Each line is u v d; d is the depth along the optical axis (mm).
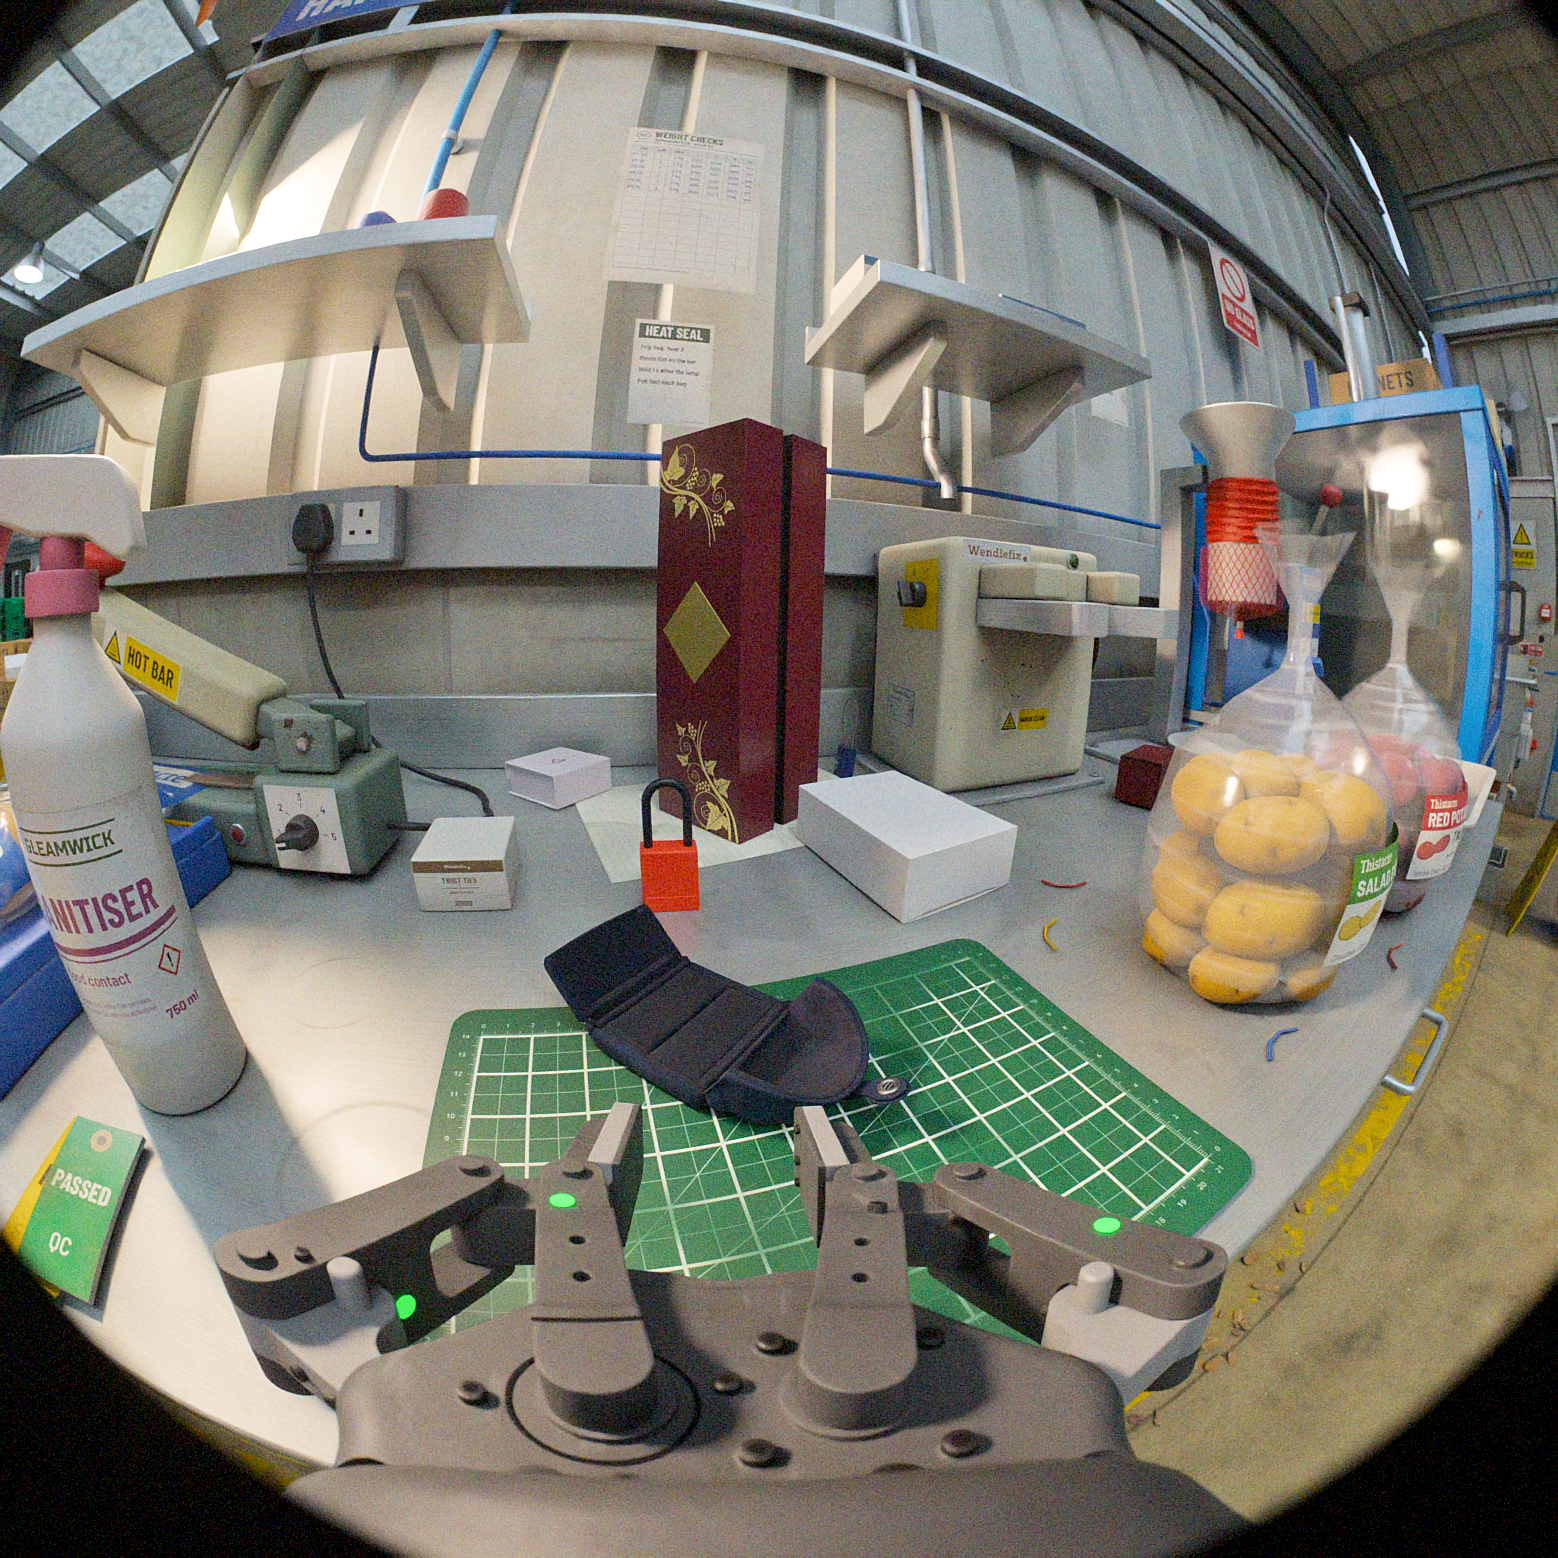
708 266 643
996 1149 155
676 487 471
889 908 347
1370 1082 121
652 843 343
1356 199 1400
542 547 602
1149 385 985
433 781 538
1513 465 1505
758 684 454
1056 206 874
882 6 700
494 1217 56
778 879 396
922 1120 175
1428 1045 618
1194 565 990
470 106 531
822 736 725
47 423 2865
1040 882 382
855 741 741
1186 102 1020
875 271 480
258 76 324
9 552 2772
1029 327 534
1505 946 743
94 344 235
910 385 617
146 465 478
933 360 579
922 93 724
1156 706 761
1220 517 609
